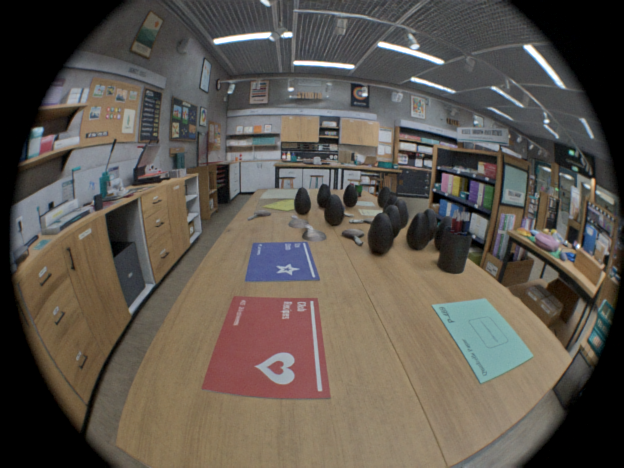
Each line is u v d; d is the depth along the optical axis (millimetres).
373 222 610
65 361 434
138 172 2052
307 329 349
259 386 242
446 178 2705
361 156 6873
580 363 543
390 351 307
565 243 1178
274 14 2478
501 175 1739
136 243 1672
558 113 2560
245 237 710
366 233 783
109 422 498
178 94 2943
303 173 6301
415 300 427
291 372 268
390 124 6610
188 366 254
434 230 692
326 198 1059
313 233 713
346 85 6107
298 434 186
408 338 330
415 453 148
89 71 693
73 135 921
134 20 821
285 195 1343
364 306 412
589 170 2928
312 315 382
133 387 188
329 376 267
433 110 6509
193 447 142
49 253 514
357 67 5208
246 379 250
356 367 281
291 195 1346
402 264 573
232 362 273
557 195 5509
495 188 1812
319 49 4137
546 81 1652
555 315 980
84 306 813
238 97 5935
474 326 334
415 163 7045
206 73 3850
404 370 272
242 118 6175
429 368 268
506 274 1763
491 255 1886
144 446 108
